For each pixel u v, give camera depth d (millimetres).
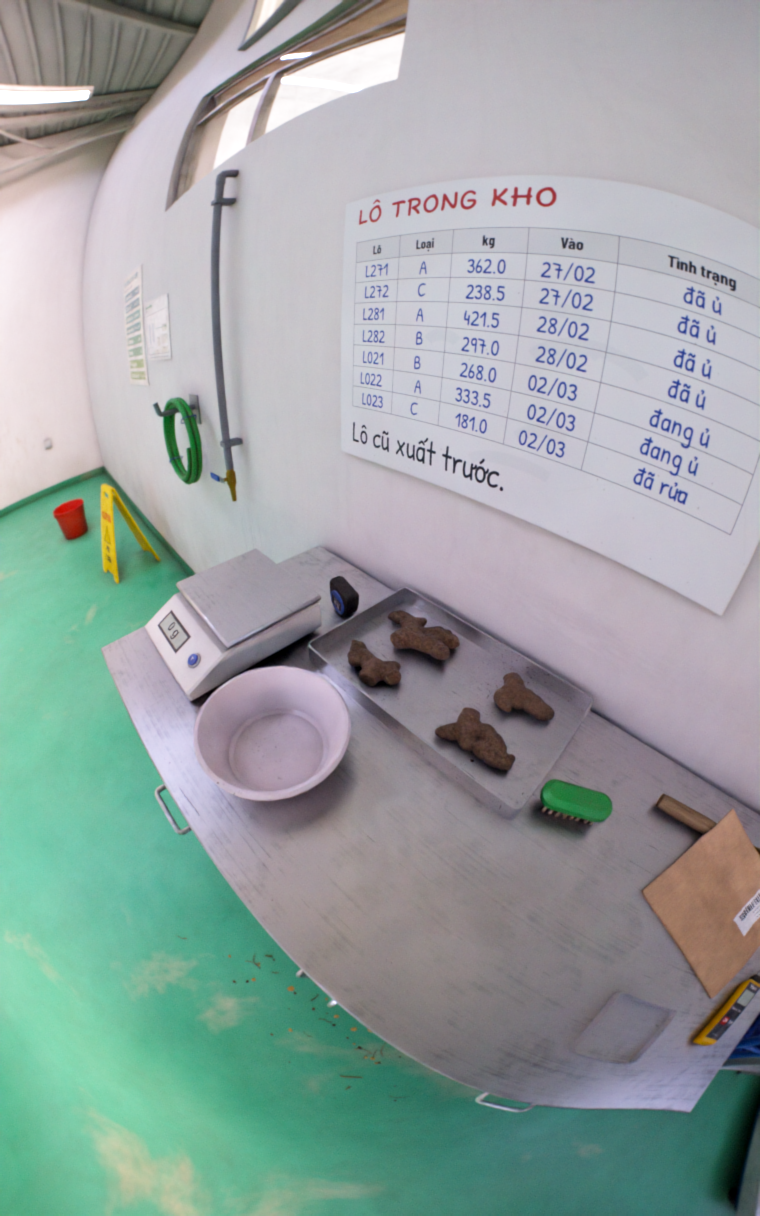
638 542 503
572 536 576
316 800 527
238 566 821
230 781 485
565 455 529
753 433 329
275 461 1108
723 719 498
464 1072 218
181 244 997
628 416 440
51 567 2443
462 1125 287
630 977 299
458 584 809
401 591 881
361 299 638
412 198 460
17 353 2506
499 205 390
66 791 1183
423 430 688
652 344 372
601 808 472
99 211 1739
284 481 1117
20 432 3042
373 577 1004
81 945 699
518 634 751
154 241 1137
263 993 771
